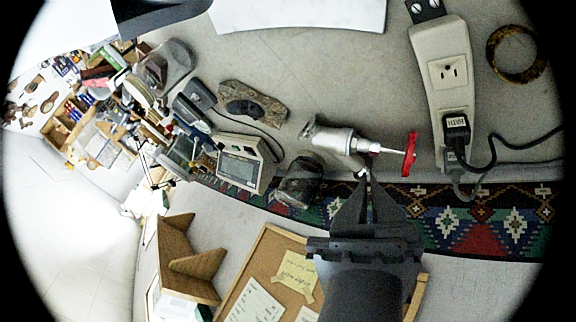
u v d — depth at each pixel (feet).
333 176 1.386
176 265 1.257
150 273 2.717
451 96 0.377
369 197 1.047
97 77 3.871
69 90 5.045
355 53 0.541
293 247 1.145
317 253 0.336
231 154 1.702
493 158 0.306
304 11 0.456
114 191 7.783
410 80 0.509
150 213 6.703
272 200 1.711
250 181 1.545
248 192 2.119
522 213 0.314
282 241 1.246
